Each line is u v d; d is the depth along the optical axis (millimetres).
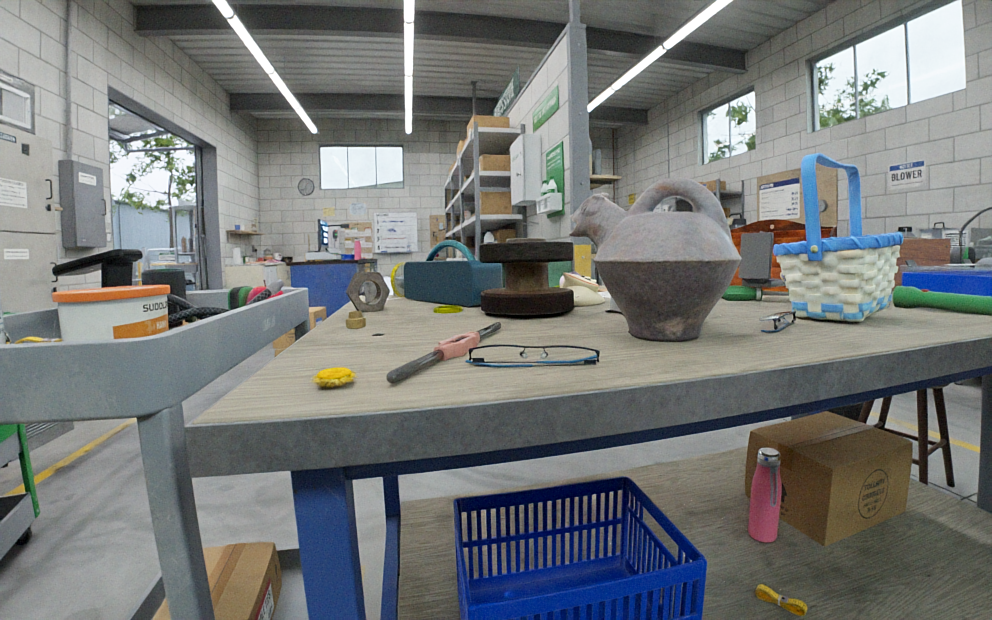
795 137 4662
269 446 285
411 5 3486
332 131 7741
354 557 369
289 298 836
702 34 4882
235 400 320
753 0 4111
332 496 349
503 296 715
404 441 306
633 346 485
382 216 8047
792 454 1054
